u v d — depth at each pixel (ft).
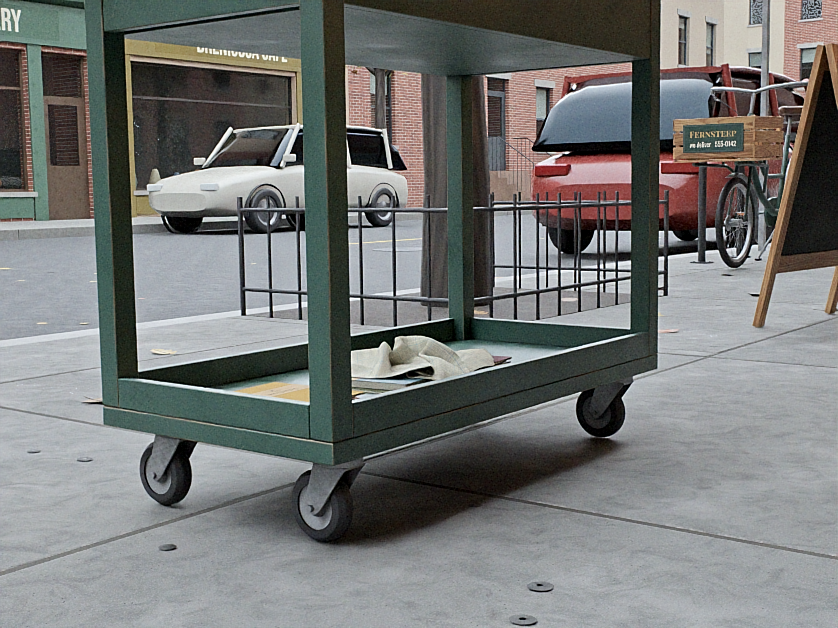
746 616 4.166
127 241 5.521
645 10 6.723
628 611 4.230
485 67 7.162
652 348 7.029
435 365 6.178
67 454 6.893
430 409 5.233
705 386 8.914
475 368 6.304
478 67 7.156
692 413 7.867
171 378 5.888
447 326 7.795
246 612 4.272
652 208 6.924
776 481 6.035
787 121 23.376
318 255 4.657
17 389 9.207
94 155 5.462
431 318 12.654
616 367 6.665
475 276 15.048
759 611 4.213
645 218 6.923
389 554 4.927
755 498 5.715
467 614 4.222
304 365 6.681
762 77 26.191
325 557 4.899
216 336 12.383
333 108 4.598
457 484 6.071
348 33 5.511
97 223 5.498
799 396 8.437
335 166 4.627
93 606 4.356
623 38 6.526
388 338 7.291
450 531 5.246
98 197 5.474
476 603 4.333
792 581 4.526
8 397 8.848
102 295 5.527
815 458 6.527
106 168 5.418
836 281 13.540
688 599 4.345
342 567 4.766
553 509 5.581
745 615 4.176
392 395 5.004
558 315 13.917
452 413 5.374
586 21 6.182
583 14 6.152
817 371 9.554
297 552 4.971
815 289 16.849
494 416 5.662
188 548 5.049
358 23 5.183
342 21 4.612
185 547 5.063
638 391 8.741
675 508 5.559
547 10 5.859
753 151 19.682
